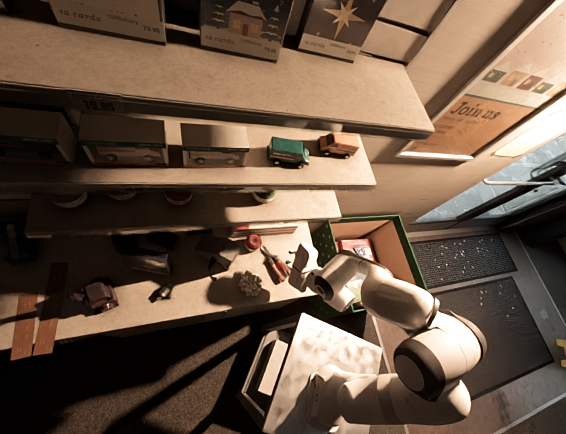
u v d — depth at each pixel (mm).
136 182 549
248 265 1153
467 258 2856
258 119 453
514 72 805
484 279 2819
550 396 2473
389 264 1921
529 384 2449
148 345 1615
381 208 1680
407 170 1265
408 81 642
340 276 851
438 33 634
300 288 1044
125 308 940
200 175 604
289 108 462
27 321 839
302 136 765
